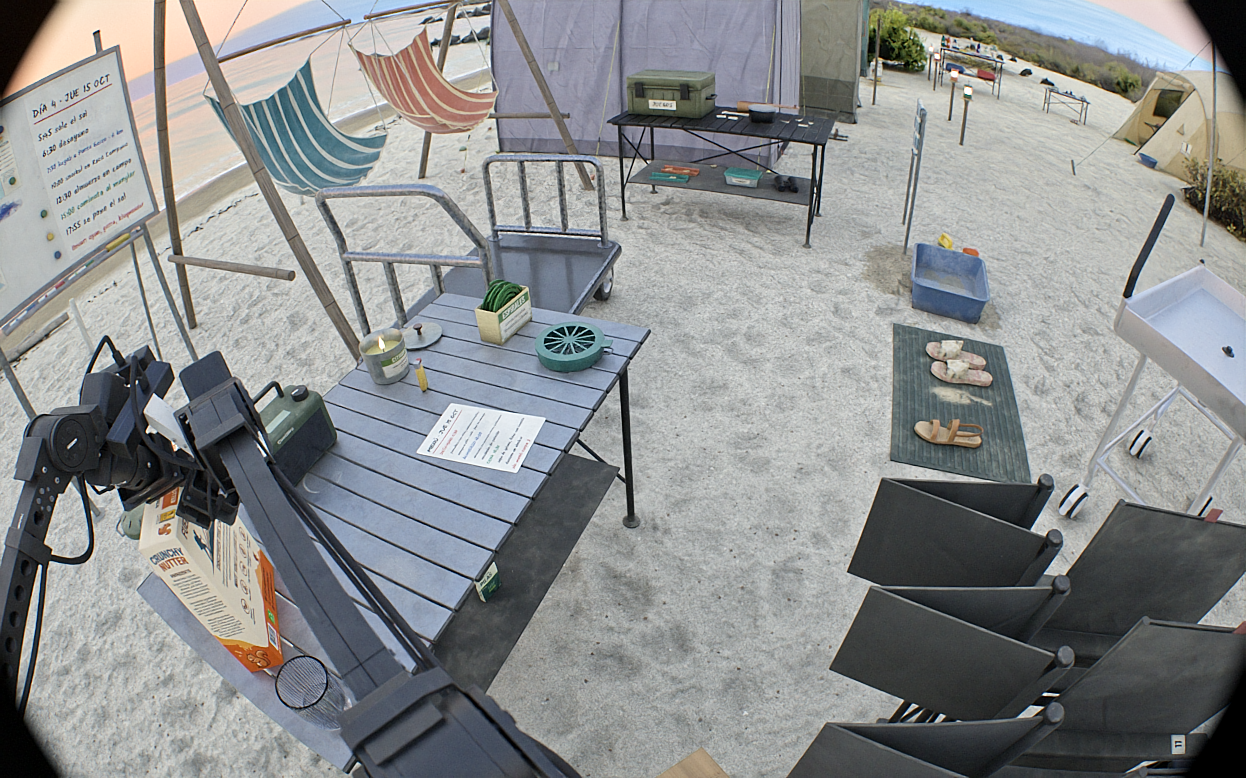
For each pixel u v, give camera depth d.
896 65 9.582
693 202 3.719
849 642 0.654
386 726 0.241
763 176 3.412
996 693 0.552
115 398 0.491
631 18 3.885
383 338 1.304
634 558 1.657
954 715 0.616
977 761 0.506
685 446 2.003
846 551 1.620
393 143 5.708
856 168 4.324
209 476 0.507
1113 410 1.981
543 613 1.523
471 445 1.109
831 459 1.914
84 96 1.304
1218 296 1.383
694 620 1.487
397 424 1.168
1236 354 1.125
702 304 2.713
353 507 0.992
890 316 2.588
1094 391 2.087
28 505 0.354
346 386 1.284
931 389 2.157
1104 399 2.041
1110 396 2.052
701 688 1.330
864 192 3.882
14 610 0.304
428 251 3.352
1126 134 7.112
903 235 3.303
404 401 1.224
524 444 1.106
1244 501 1.452
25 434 0.385
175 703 1.201
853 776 0.501
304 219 4.093
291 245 2.124
